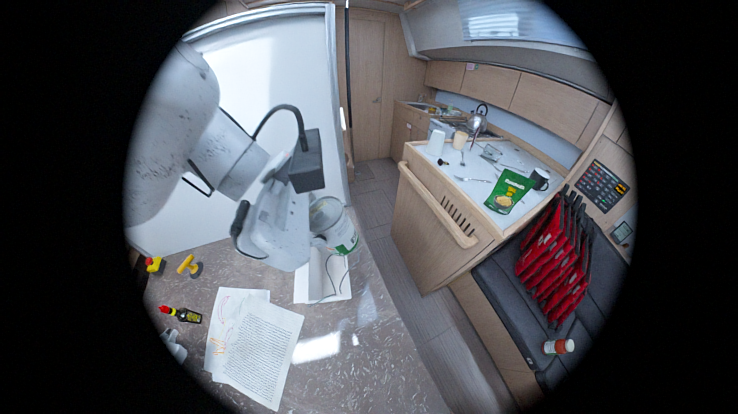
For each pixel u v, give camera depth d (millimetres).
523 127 981
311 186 133
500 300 608
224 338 243
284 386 202
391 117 1980
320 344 296
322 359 270
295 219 175
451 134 1116
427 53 1328
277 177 163
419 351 748
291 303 362
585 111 430
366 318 355
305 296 293
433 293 1035
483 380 555
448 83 1405
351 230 276
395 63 1468
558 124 625
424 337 813
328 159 478
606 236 369
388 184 1951
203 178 91
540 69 567
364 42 1204
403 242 1119
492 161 725
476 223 447
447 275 658
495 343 625
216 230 436
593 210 441
